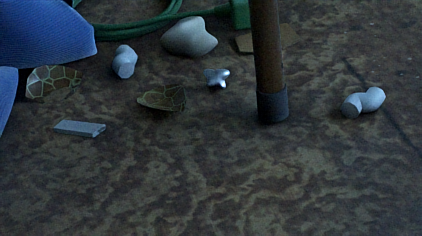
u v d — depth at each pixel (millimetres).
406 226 950
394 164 1016
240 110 1102
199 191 1010
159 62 1183
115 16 1265
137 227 979
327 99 1104
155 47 1207
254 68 1158
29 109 1135
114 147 1073
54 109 1131
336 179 1006
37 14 1131
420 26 1194
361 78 1127
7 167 1063
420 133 1048
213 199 999
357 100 1070
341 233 950
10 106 1102
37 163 1063
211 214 984
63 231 983
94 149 1073
